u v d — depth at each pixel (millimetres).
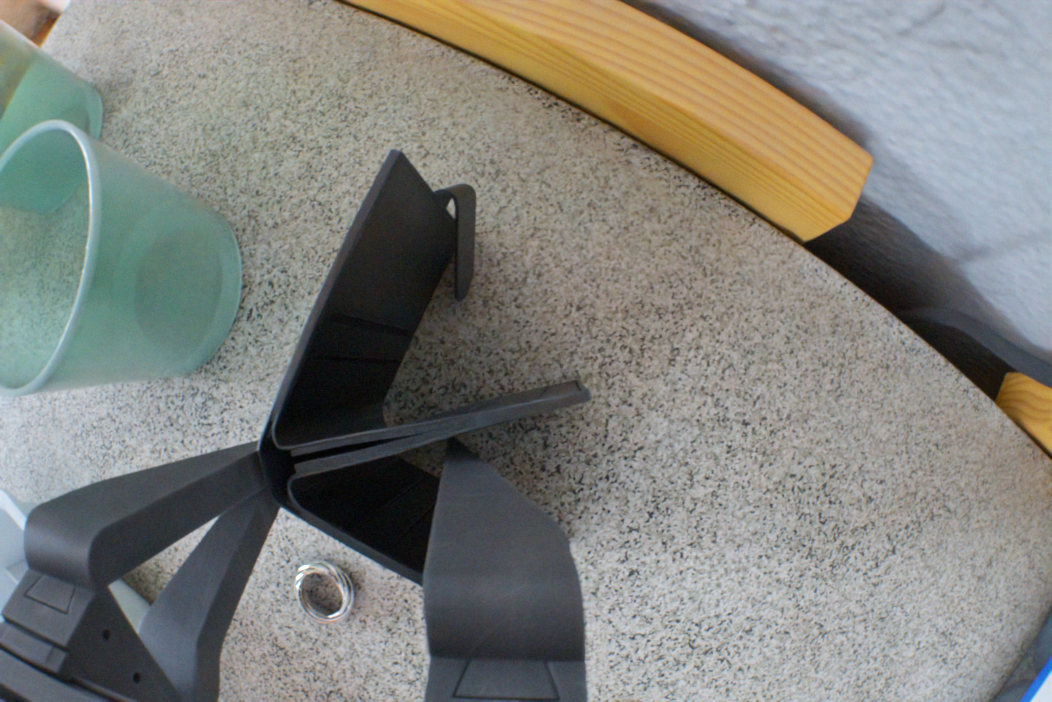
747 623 197
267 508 128
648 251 200
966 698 191
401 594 201
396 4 192
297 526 203
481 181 202
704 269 199
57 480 207
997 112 117
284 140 205
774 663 196
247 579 117
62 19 213
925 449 195
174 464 106
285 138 205
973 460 194
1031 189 131
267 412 203
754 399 198
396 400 202
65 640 57
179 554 204
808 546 196
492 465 200
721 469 198
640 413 199
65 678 54
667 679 197
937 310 196
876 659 194
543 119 201
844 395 197
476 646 67
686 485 198
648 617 198
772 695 196
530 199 201
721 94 165
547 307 201
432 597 68
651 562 198
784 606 196
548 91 207
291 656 202
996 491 193
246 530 118
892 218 211
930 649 193
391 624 201
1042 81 93
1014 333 212
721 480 198
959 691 192
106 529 72
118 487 89
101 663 64
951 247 196
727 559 197
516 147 202
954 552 194
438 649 67
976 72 110
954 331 259
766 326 198
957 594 193
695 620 197
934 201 179
